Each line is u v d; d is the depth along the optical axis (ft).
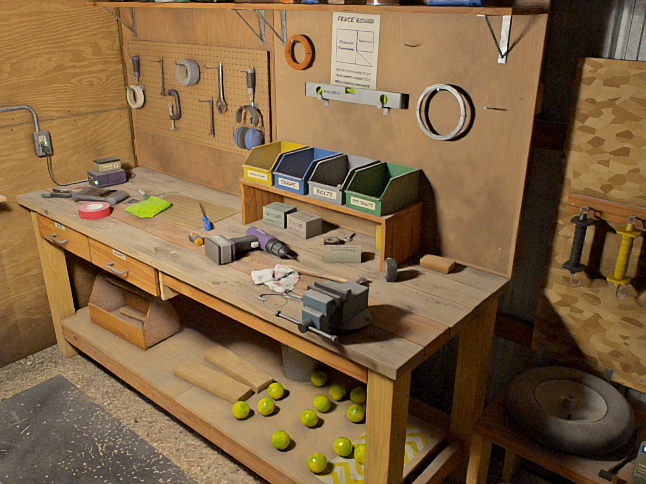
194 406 7.886
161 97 9.618
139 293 9.280
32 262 9.929
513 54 5.781
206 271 6.728
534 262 6.991
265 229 7.932
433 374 8.530
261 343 9.322
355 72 7.062
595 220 6.180
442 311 5.891
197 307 10.388
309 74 7.541
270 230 7.899
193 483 7.653
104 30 9.844
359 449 6.859
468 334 6.815
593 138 5.947
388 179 7.178
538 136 6.370
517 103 5.902
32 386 9.554
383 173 7.170
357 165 7.419
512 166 6.137
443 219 6.880
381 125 7.055
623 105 5.675
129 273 7.696
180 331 9.601
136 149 10.705
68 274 10.501
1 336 9.841
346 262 6.944
